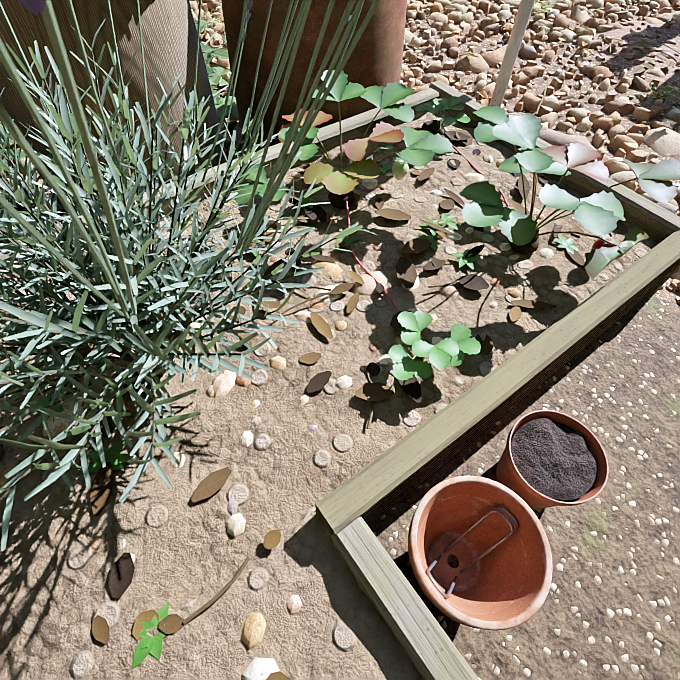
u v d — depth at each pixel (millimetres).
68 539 346
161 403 262
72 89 76
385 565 318
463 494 376
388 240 551
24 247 249
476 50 1112
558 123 894
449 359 398
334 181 472
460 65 1046
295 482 380
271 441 396
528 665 368
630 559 416
